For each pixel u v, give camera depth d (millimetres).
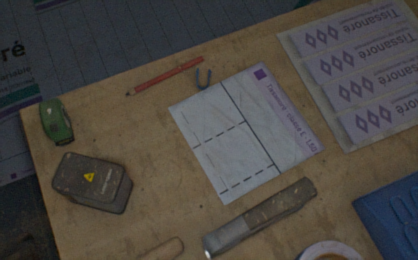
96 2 1898
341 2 901
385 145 769
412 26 872
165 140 775
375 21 877
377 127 780
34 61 1778
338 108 796
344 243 700
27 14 1877
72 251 696
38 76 1749
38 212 1521
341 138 772
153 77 829
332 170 751
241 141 773
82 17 1868
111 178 645
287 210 582
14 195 1547
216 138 776
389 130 778
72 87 1727
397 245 626
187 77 829
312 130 782
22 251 1419
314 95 808
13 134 1643
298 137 776
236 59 845
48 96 1710
